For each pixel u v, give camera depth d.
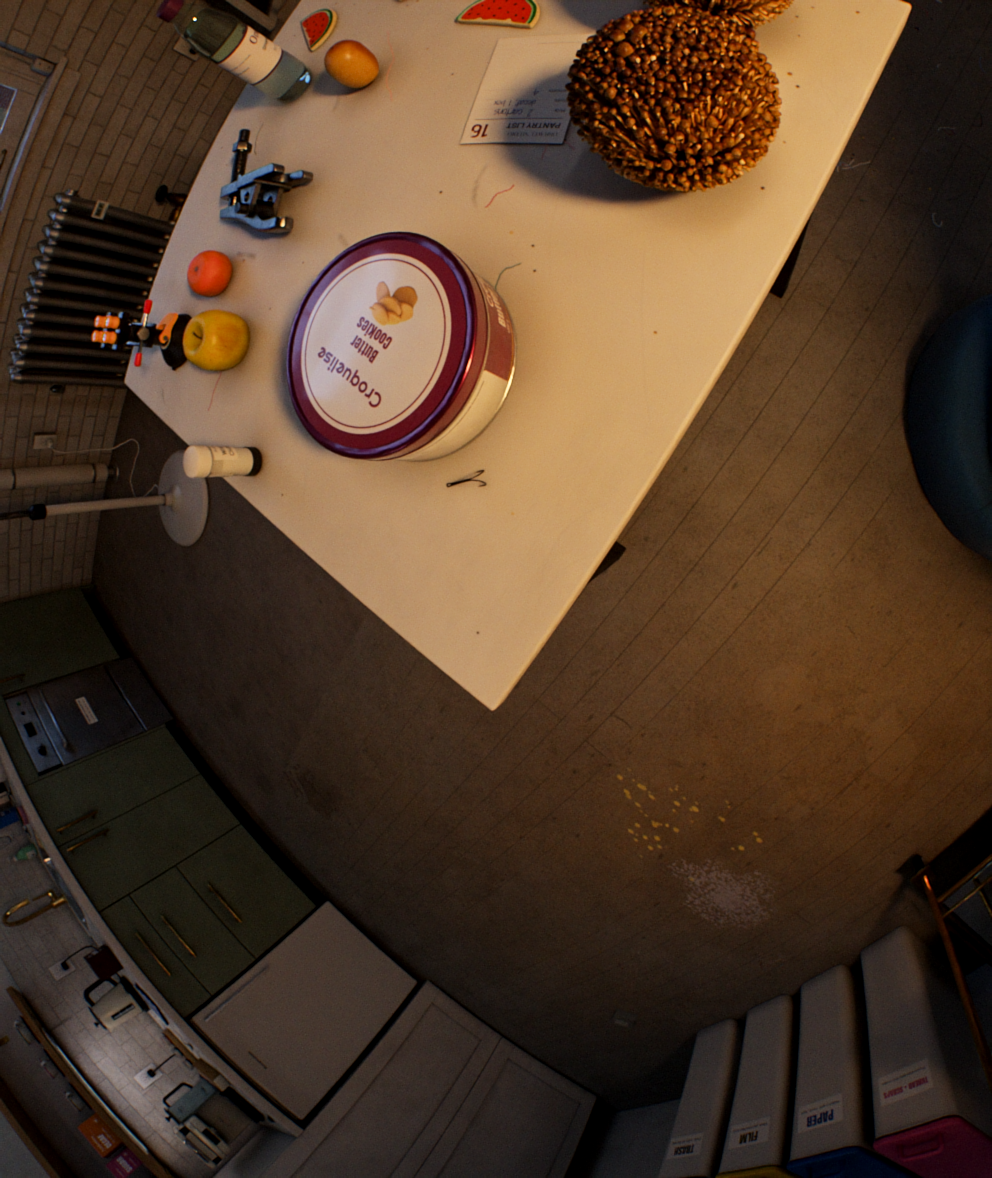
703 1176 0.602
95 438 1.961
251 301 0.501
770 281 0.278
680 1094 1.270
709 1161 0.642
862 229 0.679
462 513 0.426
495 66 0.315
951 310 0.628
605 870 1.251
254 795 1.981
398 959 1.789
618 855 1.224
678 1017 1.219
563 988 1.411
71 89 0.790
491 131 0.336
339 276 0.350
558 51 0.286
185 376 0.579
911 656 0.812
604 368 0.348
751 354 0.872
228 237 0.505
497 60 0.312
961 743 0.761
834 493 0.848
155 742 1.968
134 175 1.249
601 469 0.365
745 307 0.290
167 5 0.221
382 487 0.459
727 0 0.161
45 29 0.573
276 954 1.519
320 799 1.753
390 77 0.363
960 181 0.515
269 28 0.947
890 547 0.807
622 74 0.185
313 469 0.496
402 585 0.469
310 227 0.444
